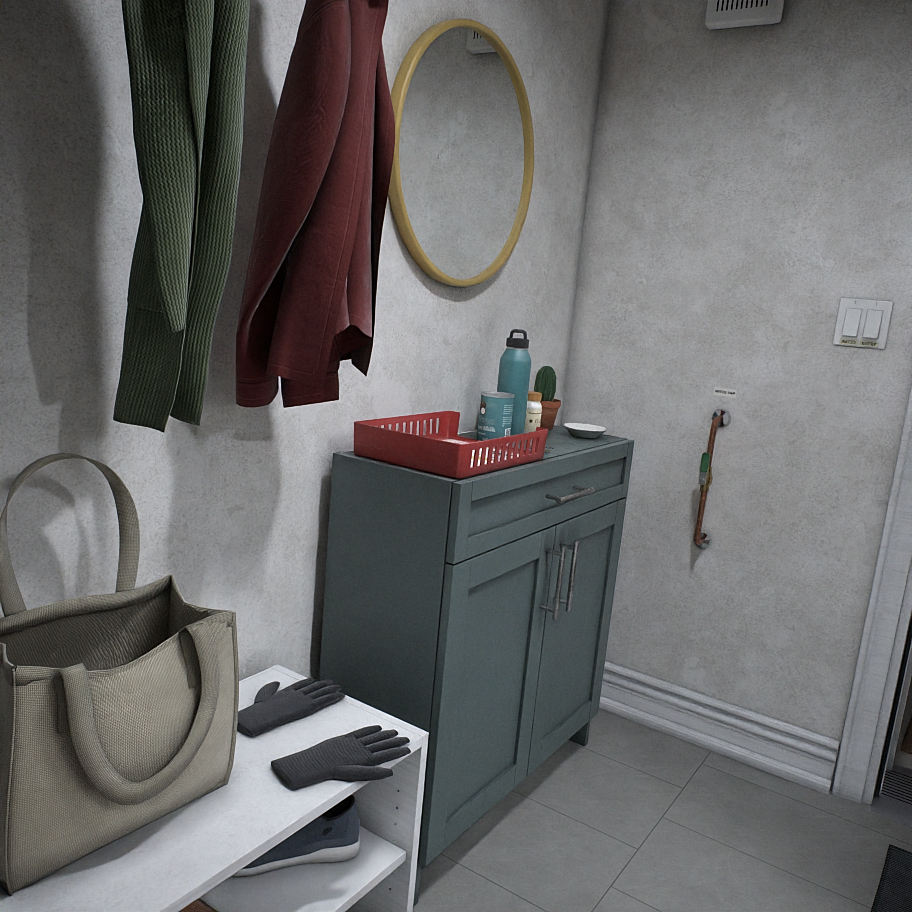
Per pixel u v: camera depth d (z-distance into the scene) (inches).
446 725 60.44
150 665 39.99
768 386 83.08
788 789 83.52
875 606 79.25
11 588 40.72
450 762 61.99
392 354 68.05
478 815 67.71
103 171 44.40
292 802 45.34
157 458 50.65
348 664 63.84
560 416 96.37
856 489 79.54
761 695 86.96
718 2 80.03
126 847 40.67
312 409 61.30
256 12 50.73
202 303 44.18
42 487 44.79
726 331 84.82
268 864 51.77
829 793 83.47
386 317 66.53
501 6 71.86
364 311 49.60
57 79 41.50
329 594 64.16
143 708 39.60
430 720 59.93
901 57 73.53
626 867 69.63
